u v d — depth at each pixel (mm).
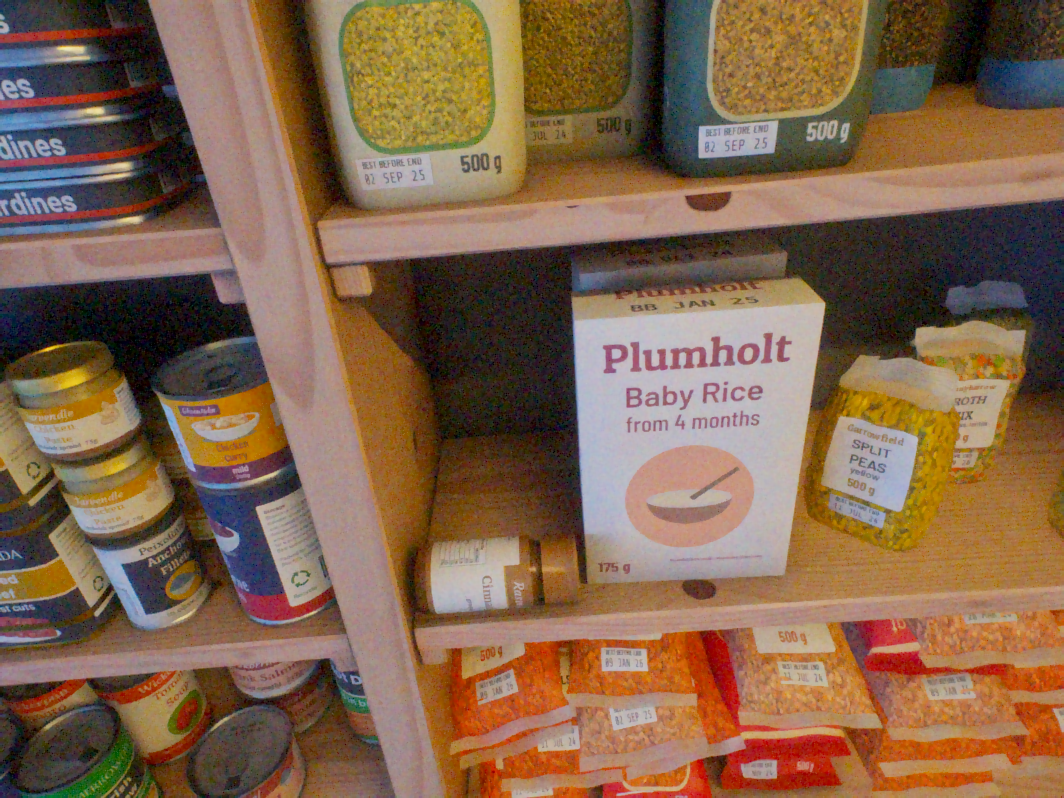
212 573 491
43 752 554
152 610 440
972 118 371
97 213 312
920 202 299
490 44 277
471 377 591
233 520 400
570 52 341
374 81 280
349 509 372
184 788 629
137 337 566
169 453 469
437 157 296
